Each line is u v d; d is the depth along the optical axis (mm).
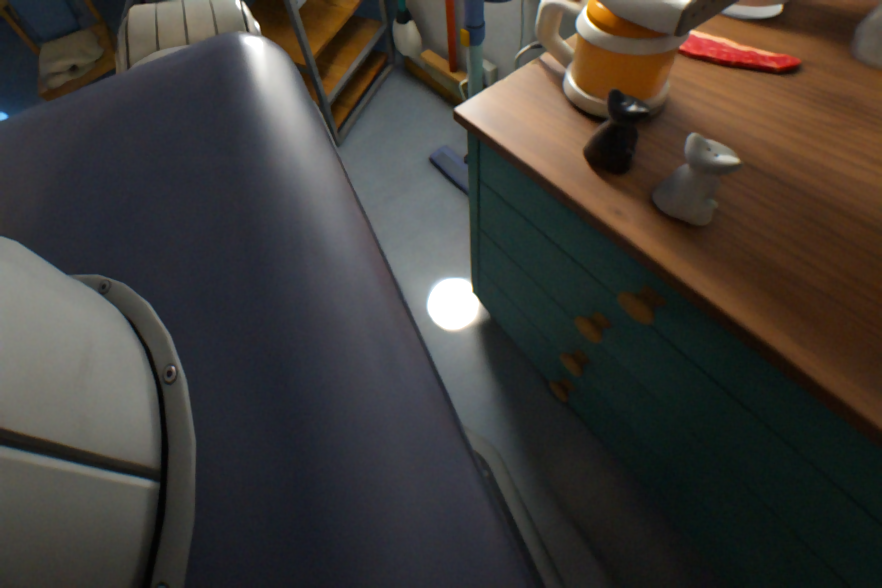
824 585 478
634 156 498
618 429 734
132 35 274
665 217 446
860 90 461
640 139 508
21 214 145
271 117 138
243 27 273
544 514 858
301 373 83
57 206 141
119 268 115
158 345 95
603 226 467
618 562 788
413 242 1314
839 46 499
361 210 131
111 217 129
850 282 367
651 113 512
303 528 68
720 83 519
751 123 477
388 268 122
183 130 144
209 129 140
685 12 388
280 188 116
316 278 96
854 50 490
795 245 395
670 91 534
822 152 436
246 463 76
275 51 173
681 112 512
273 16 1683
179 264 109
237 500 73
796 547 487
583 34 500
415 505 68
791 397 388
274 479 73
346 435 75
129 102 167
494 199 703
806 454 406
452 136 1515
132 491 68
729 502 557
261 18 1705
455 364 1073
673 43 447
